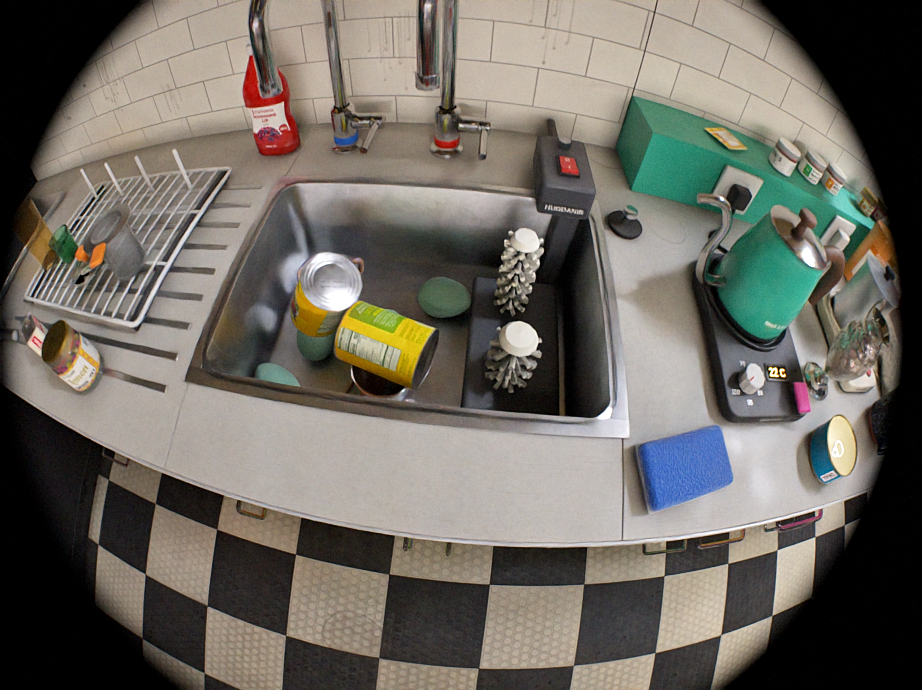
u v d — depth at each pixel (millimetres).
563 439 368
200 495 1126
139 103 554
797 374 380
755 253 355
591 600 1003
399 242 644
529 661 898
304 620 945
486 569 1070
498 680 863
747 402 362
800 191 462
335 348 464
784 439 357
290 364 574
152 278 436
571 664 883
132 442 338
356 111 623
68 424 338
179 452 340
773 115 463
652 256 494
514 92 568
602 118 581
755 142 516
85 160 659
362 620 965
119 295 441
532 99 575
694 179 517
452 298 577
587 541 316
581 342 520
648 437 367
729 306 408
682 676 794
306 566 1045
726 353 394
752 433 364
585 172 478
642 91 518
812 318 456
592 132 610
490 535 320
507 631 959
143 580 910
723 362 388
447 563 1079
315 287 453
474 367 544
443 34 420
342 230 630
